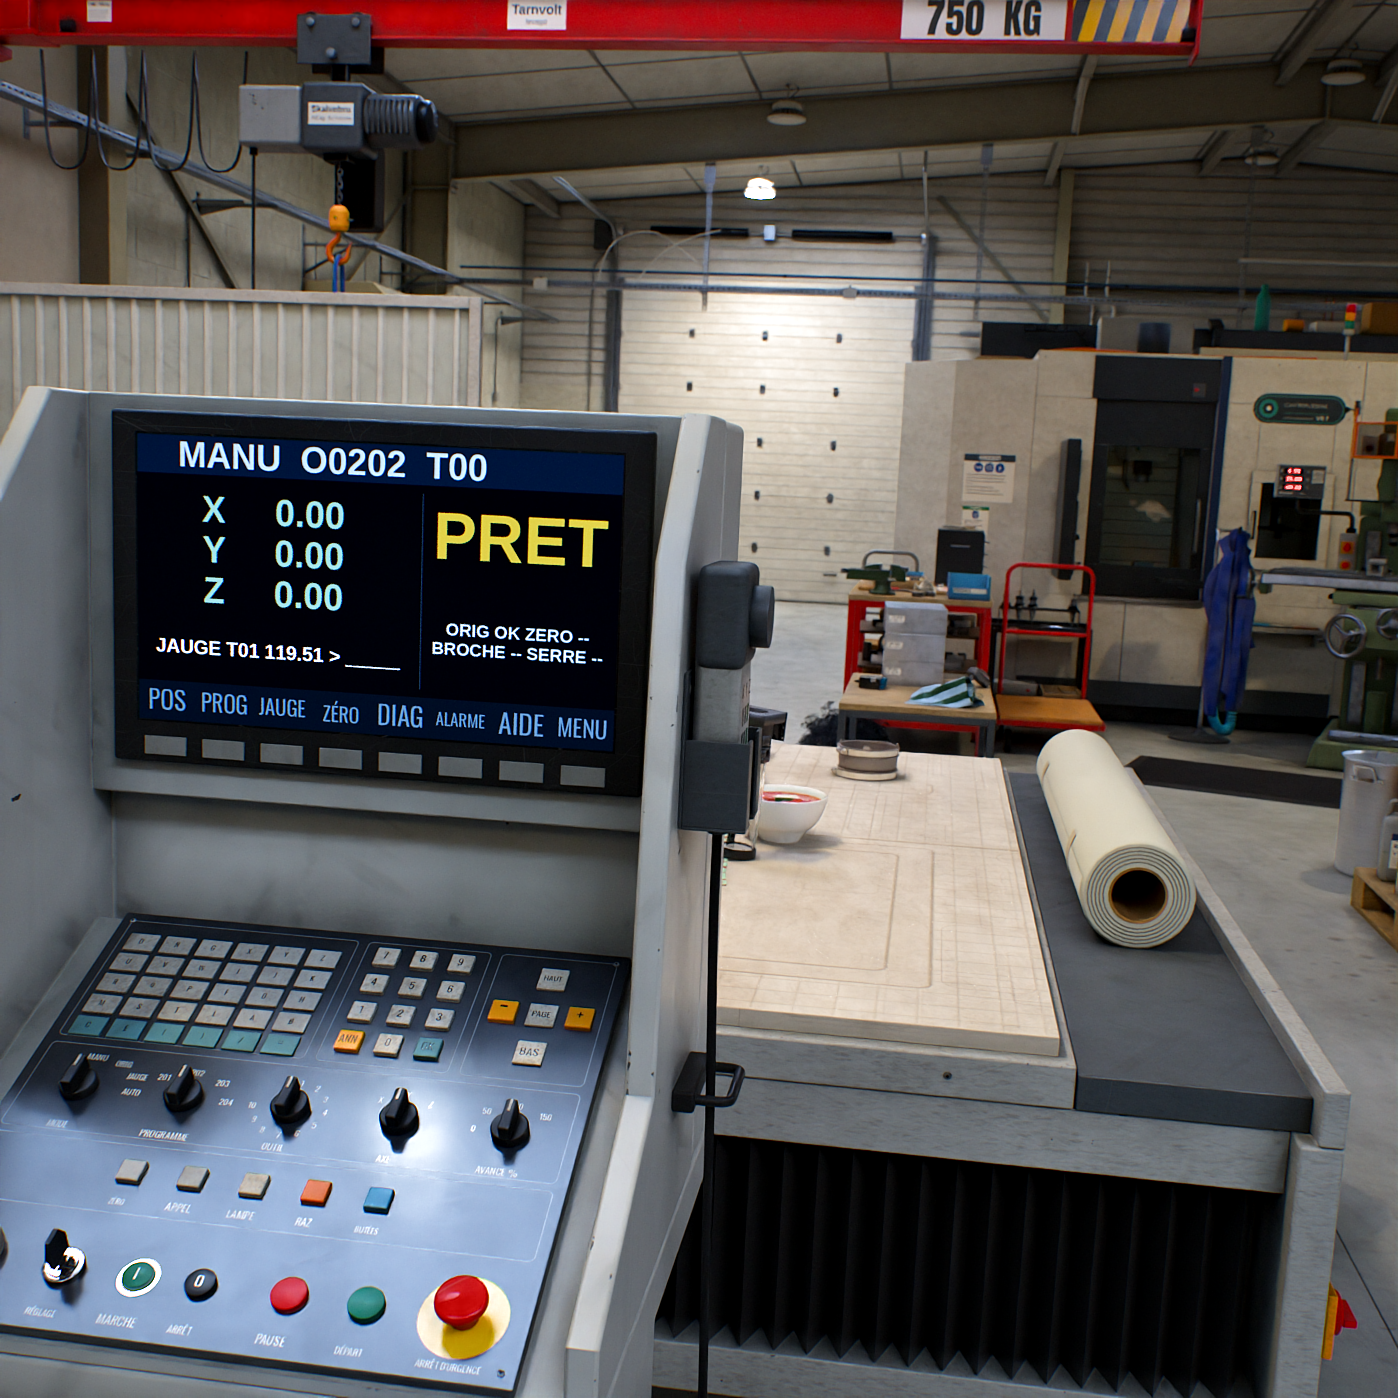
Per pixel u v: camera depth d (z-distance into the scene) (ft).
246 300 17.628
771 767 11.613
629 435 4.528
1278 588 31.776
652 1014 4.141
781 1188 6.407
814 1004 6.427
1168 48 16.304
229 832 5.073
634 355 60.003
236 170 36.029
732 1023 6.362
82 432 4.785
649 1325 4.339
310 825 5.029
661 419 4.554
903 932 7.515
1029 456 32.132
